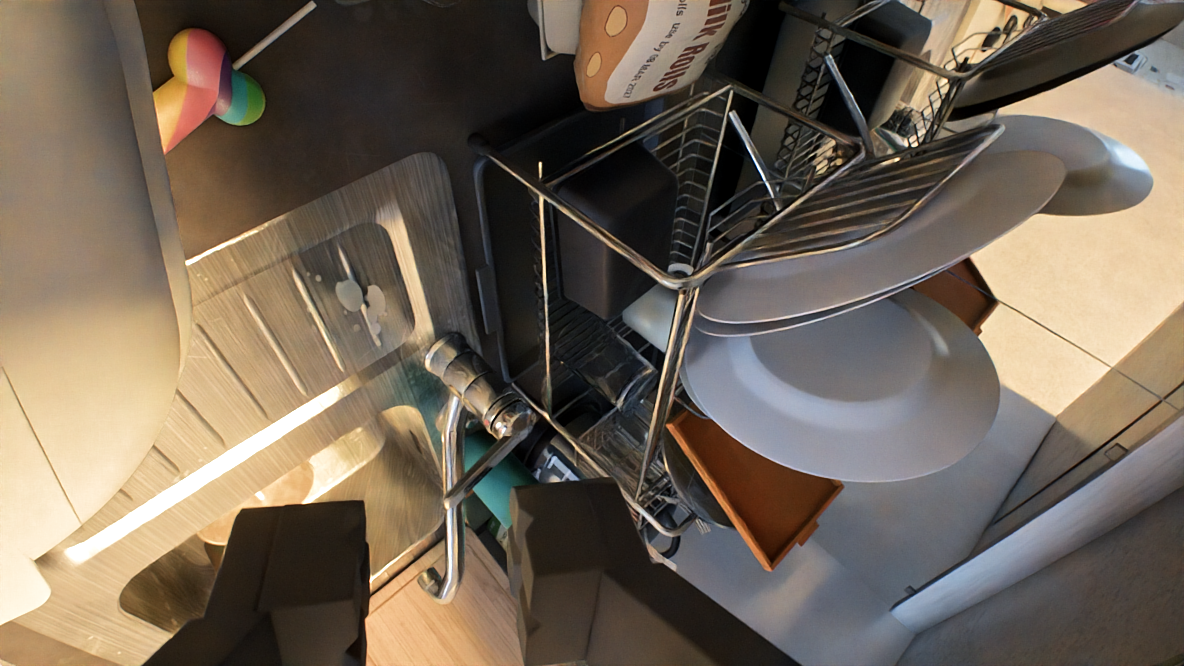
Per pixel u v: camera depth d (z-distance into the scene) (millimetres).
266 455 559
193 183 372
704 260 445
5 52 74
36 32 76
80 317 102
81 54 82
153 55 317
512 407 585
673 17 366
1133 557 510
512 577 84
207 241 401
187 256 397
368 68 407
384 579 890
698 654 61
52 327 100
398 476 947
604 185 517
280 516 72
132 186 99
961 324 499
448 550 637
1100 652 445
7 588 122
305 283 483
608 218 498
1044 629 568
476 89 479
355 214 468
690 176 799
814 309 332
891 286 310
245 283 447
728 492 634
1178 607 387
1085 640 481
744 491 641
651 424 534
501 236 603
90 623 526
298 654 65
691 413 637
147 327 113
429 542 921
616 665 73
